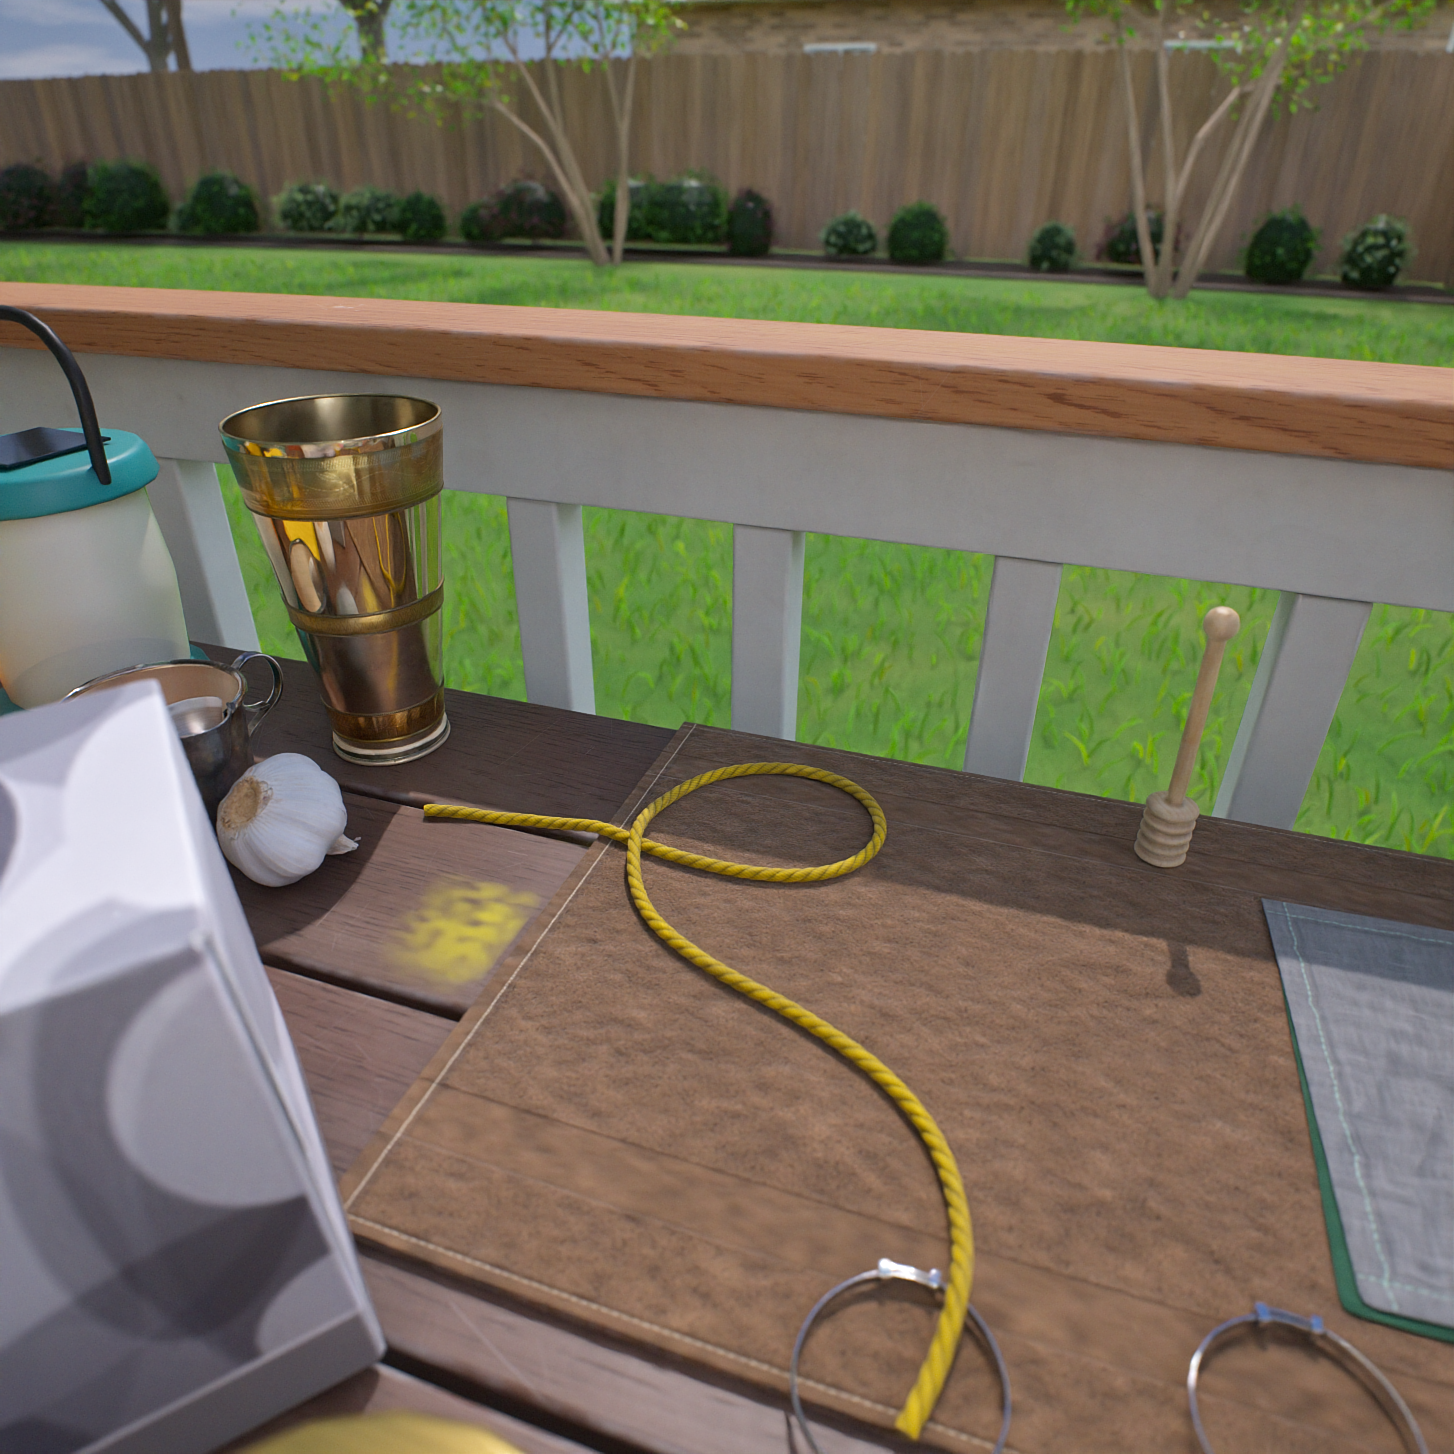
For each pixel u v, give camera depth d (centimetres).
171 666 43.0
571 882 39.0
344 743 47.1
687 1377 23.6
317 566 40.6
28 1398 18.4
